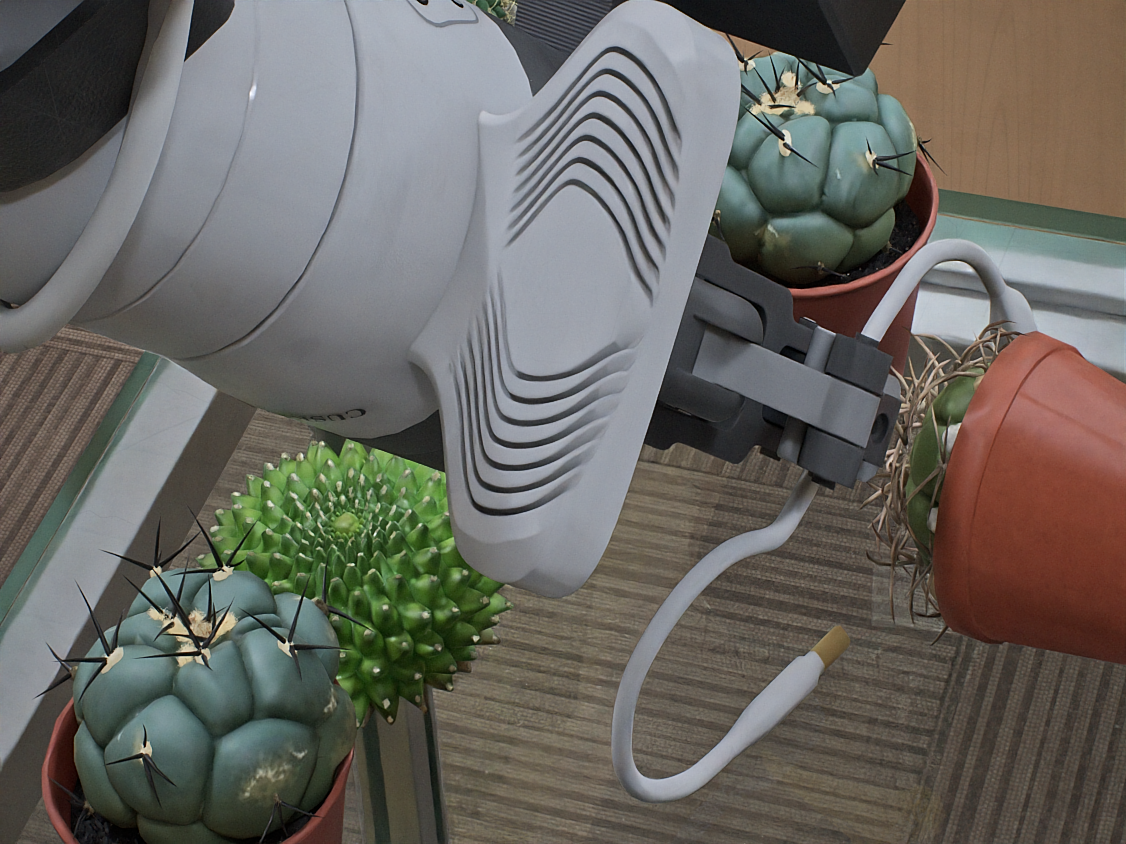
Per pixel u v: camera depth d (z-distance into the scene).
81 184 0.503
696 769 0.729
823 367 0.636
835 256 0.787
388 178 0.545
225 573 0.681
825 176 0.783
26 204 0.505
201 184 0.515
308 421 0.583
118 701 0.664
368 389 0.568
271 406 0.573
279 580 0.748
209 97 0.511
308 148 0.530
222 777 0.656
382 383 0.568
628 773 0.703
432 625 0.744
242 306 0.538
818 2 0.582
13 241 0.509
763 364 0.624
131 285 0.521
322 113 0.531
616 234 0.540
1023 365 0.730
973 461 0.722
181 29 0.490
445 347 0.559
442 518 0.755
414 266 0.553
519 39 0.593
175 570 0.692
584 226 0.543
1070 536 0.713
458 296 0.559
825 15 0.584
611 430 0.544
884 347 0.805
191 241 0.520
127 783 0.659
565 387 0.540
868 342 0.625
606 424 0.543
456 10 0.575
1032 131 2.388
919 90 2.402
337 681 0.697
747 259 0.793
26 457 2.393
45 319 0.512
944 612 0.740
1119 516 0.709
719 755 0.733
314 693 0.667
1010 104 2.382
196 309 0.534
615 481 0.549
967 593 0.730
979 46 2.364
